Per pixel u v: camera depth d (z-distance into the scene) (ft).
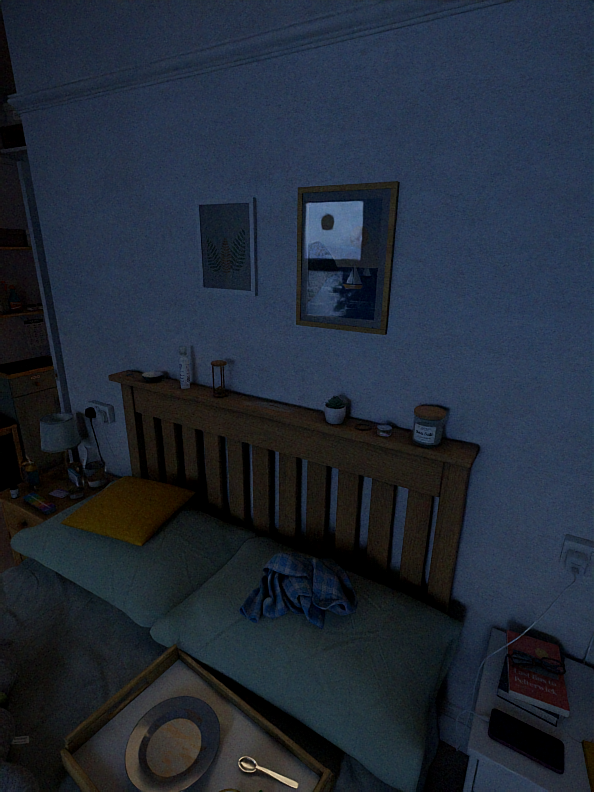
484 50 3.243
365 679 3.395
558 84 3.086
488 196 3.476
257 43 3.998
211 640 3.876
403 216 3.840
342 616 3.863
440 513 4.156
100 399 6.895
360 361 4.431
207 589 4.342
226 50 4.164
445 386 4.062
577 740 3.427
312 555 5.237
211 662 3.801
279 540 5.452
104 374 6.664
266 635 3.737
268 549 4.812
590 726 3.528
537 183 3.295
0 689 3.548
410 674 3.522
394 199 3.781
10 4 5.527
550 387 3.624
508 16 3.124
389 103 3.655
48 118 5.747
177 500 5.259
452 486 4.019
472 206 3.551
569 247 3.303
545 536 3.978
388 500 4.486
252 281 4.759
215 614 4.008
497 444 3.968
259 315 4.908
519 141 3.282
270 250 4.608
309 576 4.079
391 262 3.958
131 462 6.488
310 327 4.617
